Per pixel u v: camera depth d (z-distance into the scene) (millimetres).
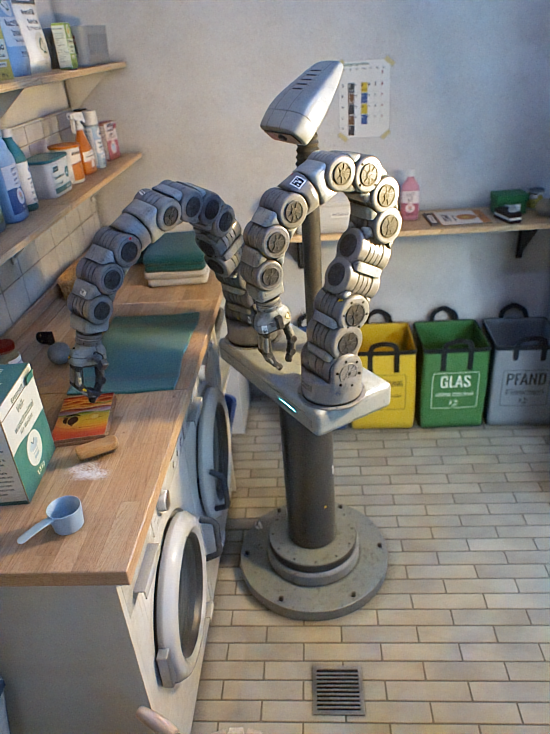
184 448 1731
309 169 1293
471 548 2220
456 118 2523
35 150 2184
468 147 2577
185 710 1636
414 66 2435
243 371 1846
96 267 1340
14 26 1767
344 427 2919
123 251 1352
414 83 2465
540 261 2810
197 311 2067
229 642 1949
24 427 1255
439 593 2059
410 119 2533
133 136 2621
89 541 1146
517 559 2161
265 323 1389
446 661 1841
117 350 1839
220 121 2574
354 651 1889
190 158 2655
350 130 2565
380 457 2719
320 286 1706
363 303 1480
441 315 2969
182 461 1696
